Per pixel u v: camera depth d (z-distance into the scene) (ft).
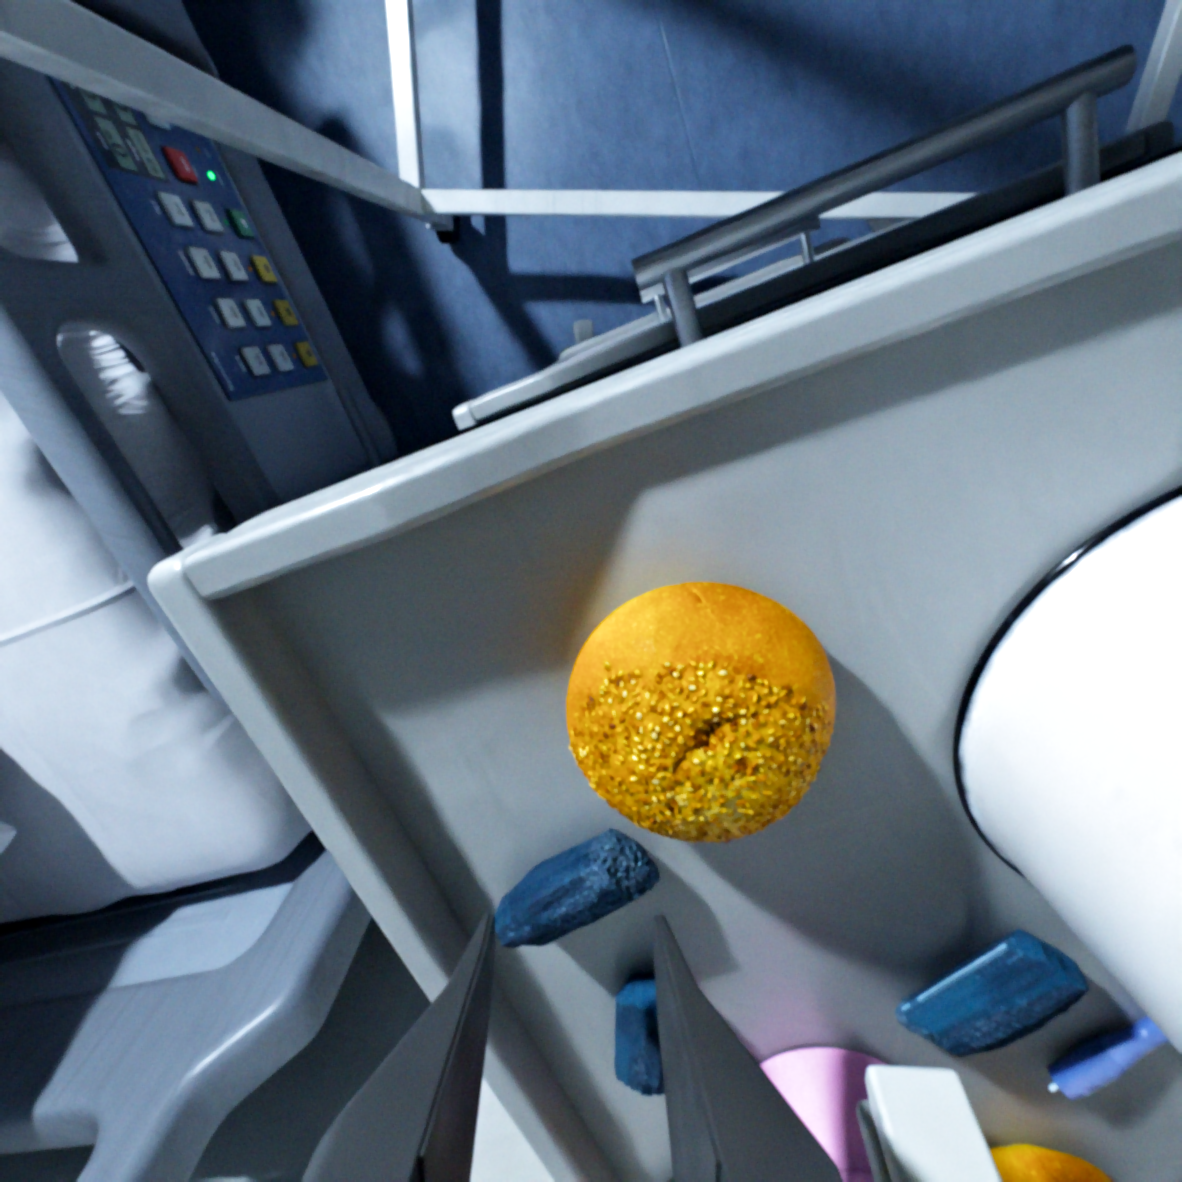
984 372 0.466
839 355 0.455
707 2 2.834
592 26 2.913
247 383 1.941
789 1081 0.786
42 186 1.514
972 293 0.429
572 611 0.586
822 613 0.560
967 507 0.508
